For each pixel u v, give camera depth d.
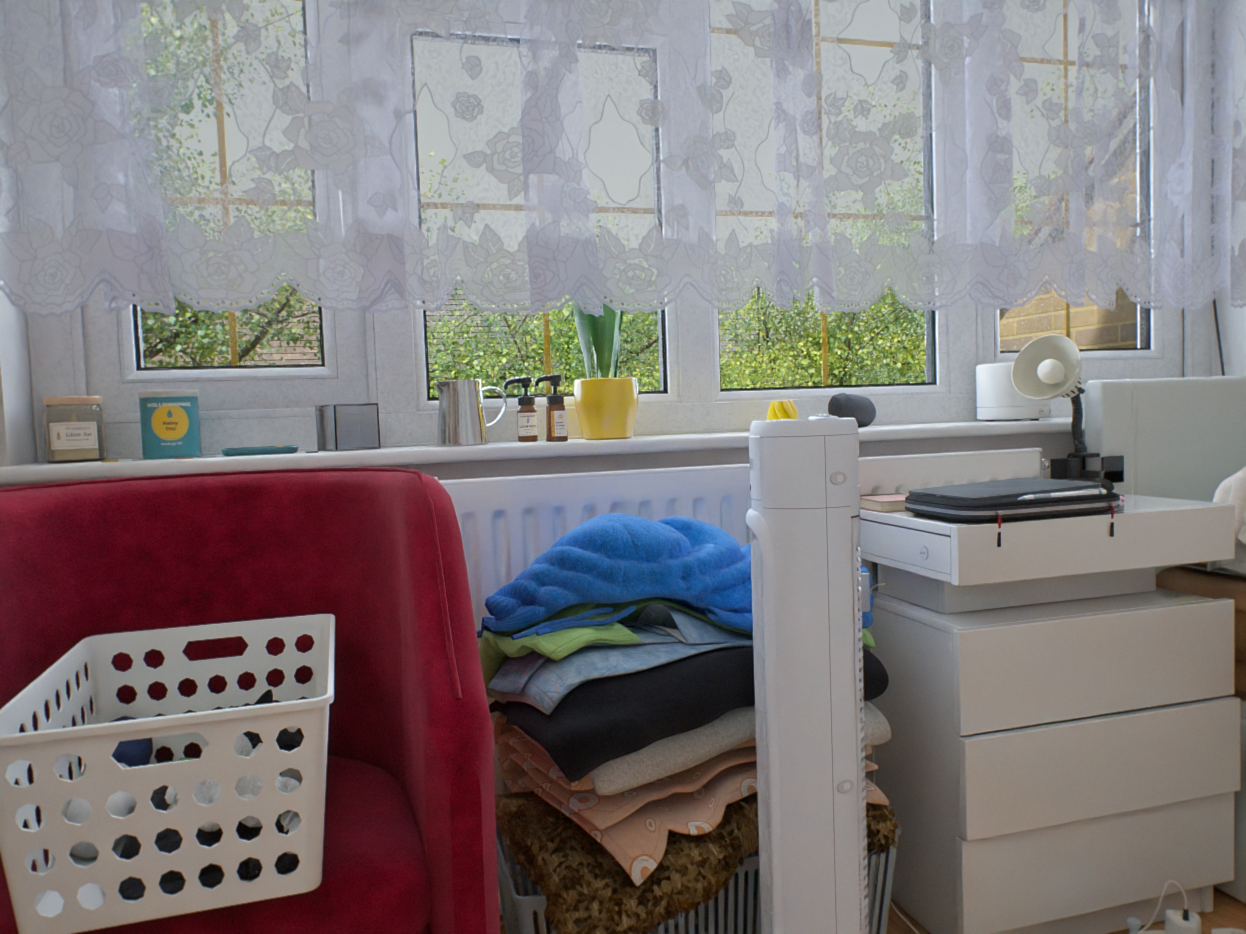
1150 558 1.439
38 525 1.038
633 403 1.626
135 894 0.802
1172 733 1.452
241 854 0.786
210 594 1.176
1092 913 1.474
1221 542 1.477
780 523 1.113
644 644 1.258
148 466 1.378
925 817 1.494
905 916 1.557
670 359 1.786
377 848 0.899
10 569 0.997
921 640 1.479
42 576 1.037
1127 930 1.494
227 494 1.187
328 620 1.124
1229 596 1.588
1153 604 1.479
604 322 1.641
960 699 1.355
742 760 1.291
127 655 1.118
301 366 1.618
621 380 1.607
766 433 1.117
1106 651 1.423
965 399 1.961
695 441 1.616
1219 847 1.504
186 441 1.454
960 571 1.344
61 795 0.738
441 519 1.042
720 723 1.248
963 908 1.373
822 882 1.128
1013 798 1.374
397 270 1.425
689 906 1.188
